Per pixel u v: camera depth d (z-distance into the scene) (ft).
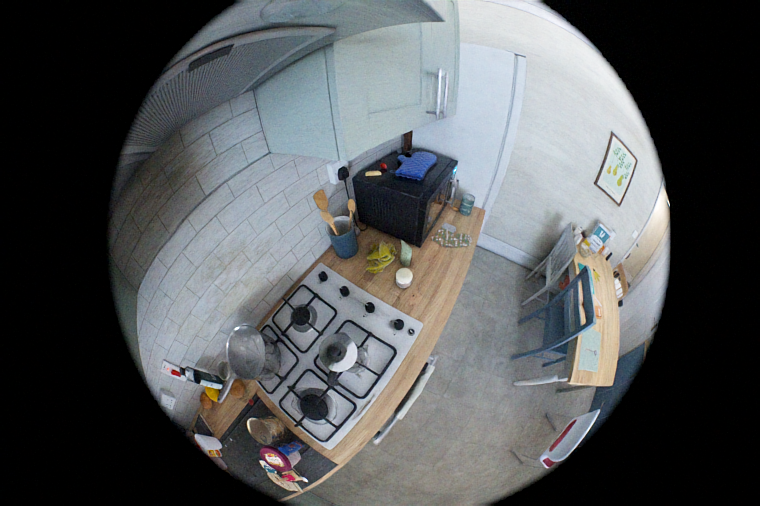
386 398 1.335
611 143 1.172
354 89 0.691
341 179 2.139
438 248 2.633
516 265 5.716
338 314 1.975
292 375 1.421
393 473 1.519
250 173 1.224
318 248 2.511
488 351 3.862
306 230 2.173
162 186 0.450
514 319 4.369
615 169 1.446
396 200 2.214
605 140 1.335
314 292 2.114
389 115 1.034
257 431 0.628
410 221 2.328
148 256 0.398
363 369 1.537
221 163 0.921
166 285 0.603
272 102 0.843
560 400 1.878
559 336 2.490
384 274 2.367
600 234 2.505
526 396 2.576
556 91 1.695
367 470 1.592
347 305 2.056
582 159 2.292
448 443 2.150
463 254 2.540
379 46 0.627
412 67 0.971
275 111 0.898
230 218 1.196
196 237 0.901
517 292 4.980
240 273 1.454
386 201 2.323
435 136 2.889
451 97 1.939
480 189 3.099
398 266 2.446
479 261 5.960
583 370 1.110
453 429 2.454
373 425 1.111
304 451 0.739
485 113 2.092
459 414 2.752
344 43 0.455
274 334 1.736
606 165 1.684
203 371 0.897
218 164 0.898
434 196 2.167
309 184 1.923
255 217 1.452
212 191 0.936
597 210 2.586
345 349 1.131
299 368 1.492
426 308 2.025
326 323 1.893
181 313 0.757
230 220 1.202
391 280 2.303
